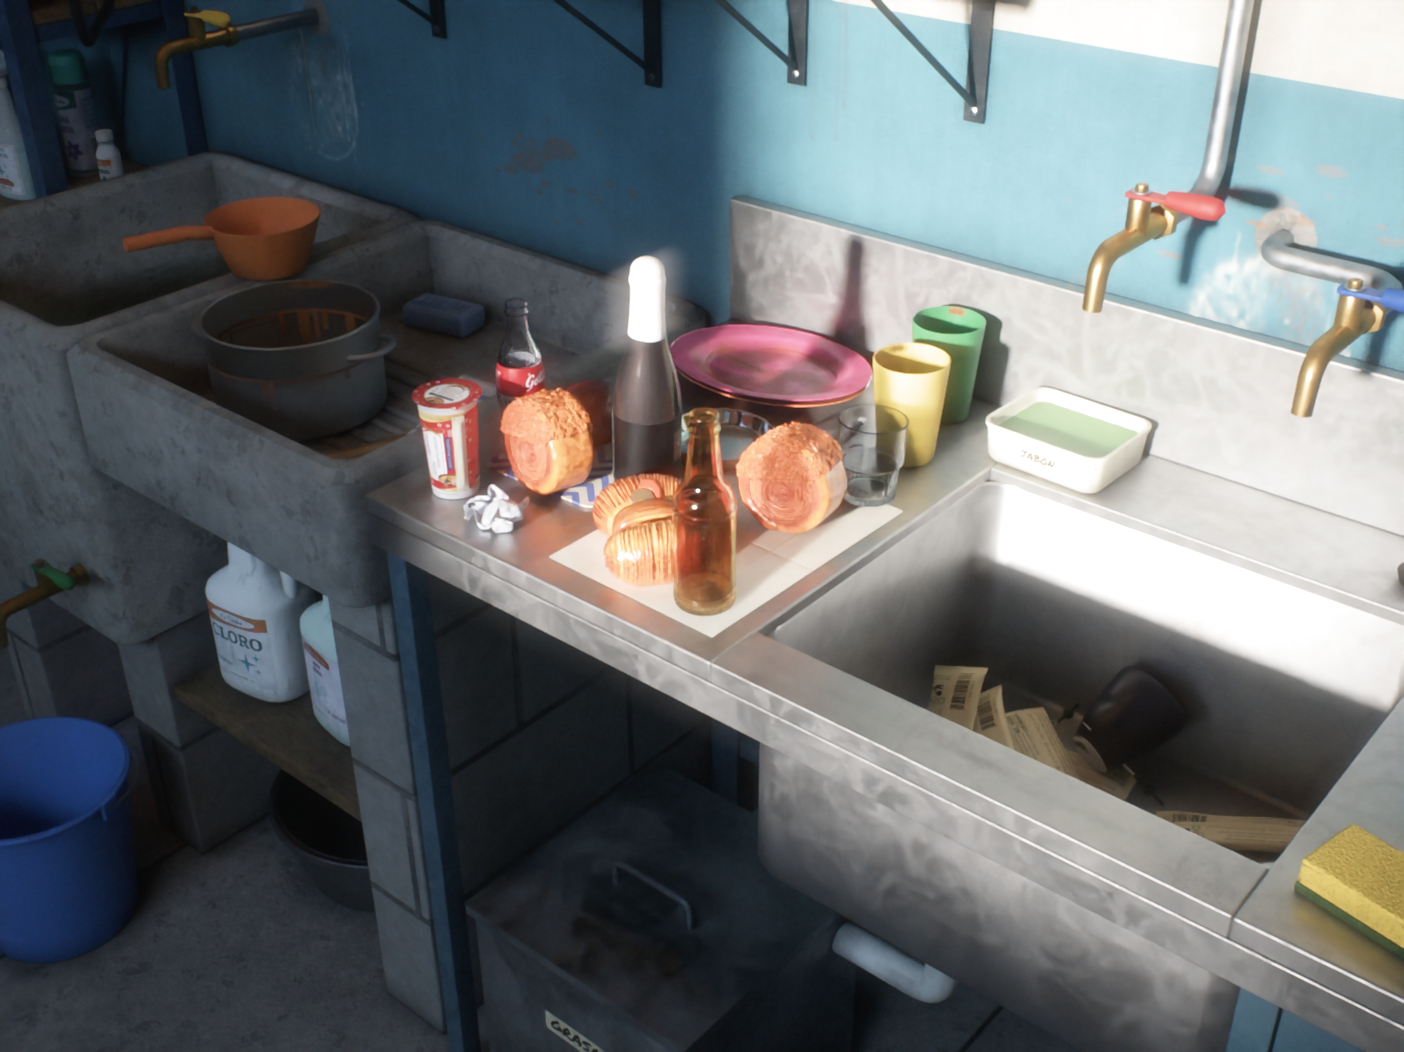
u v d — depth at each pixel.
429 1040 2.158
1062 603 1.695
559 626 1.512
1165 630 1.622
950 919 1.396
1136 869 1.159
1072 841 1.188
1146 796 1.627
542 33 2.084
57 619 2.600
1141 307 1.650
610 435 1.700
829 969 1.958
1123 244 1.402
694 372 1.845
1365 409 1.531
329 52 2.391
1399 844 1.177
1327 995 1.090
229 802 2.482
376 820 2.037
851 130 1.823
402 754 1.921
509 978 1.928
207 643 2.342
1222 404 1.629
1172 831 1.193
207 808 2.450
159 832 2.523
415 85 2.292
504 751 2.057
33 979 2.258
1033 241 1.724
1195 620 1.593
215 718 2.262
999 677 1.796
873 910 1.461
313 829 2.506
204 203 2.653
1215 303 1.614
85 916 2.261
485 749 2.026
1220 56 1.472
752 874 1.955
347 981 2.250
